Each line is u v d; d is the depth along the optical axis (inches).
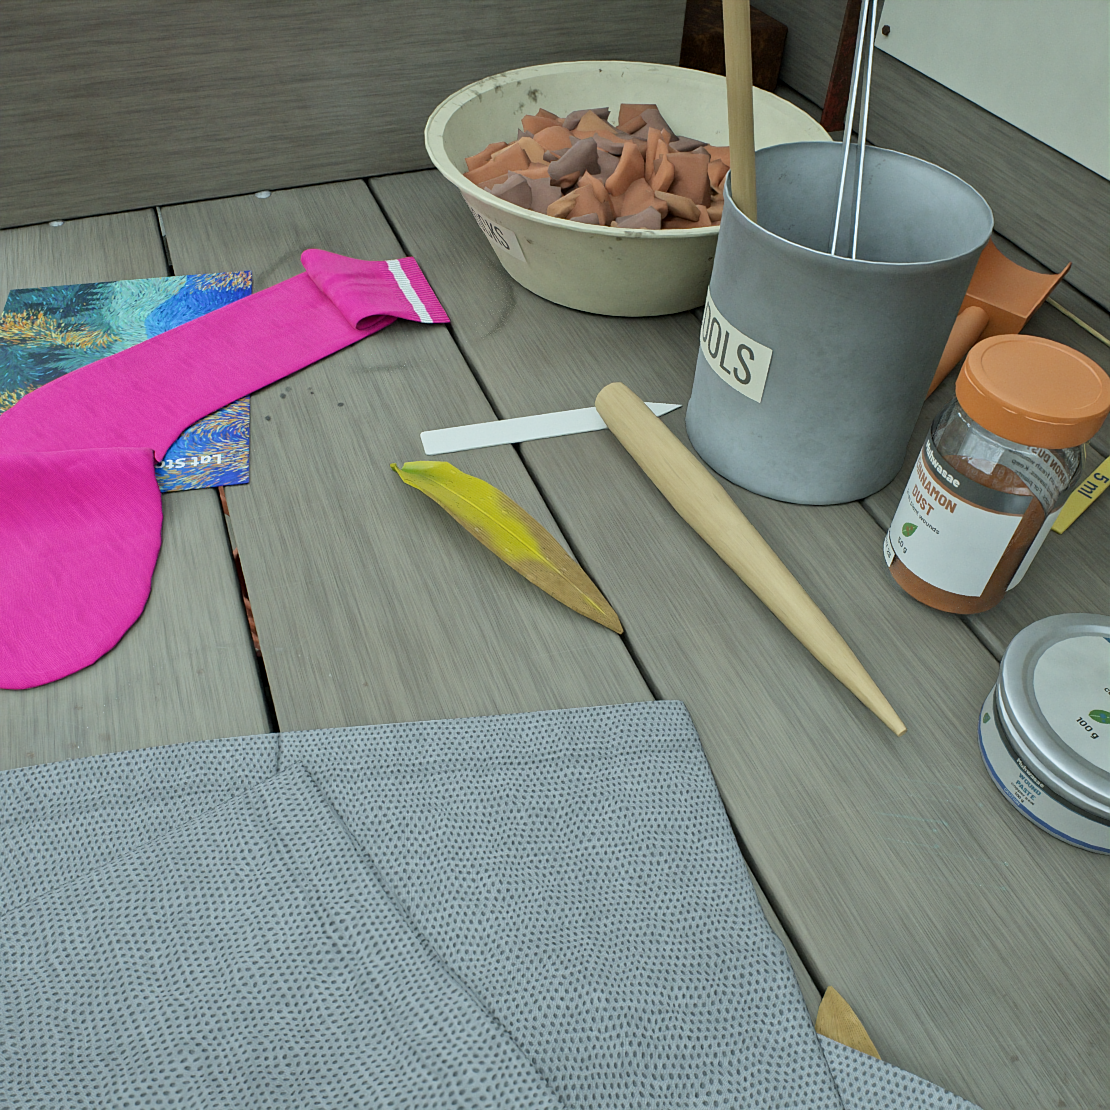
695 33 26.75
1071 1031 10.43
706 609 14.51
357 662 13.56
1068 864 11.82
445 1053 9.52
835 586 14.94
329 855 11.32
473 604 14.39
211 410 17.17
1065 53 19.85
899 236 16.19
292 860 11.25
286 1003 10.09
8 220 21.46
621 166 19.65
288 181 23.27
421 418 17.42
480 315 19.87
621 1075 9.63
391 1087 9.28
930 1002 10.60
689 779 12.32
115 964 10.31
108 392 17.39
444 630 14.02
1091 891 11.58
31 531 14.91
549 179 19.21
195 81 20.96
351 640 13.82
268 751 12.36
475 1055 9.48
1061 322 20.64
